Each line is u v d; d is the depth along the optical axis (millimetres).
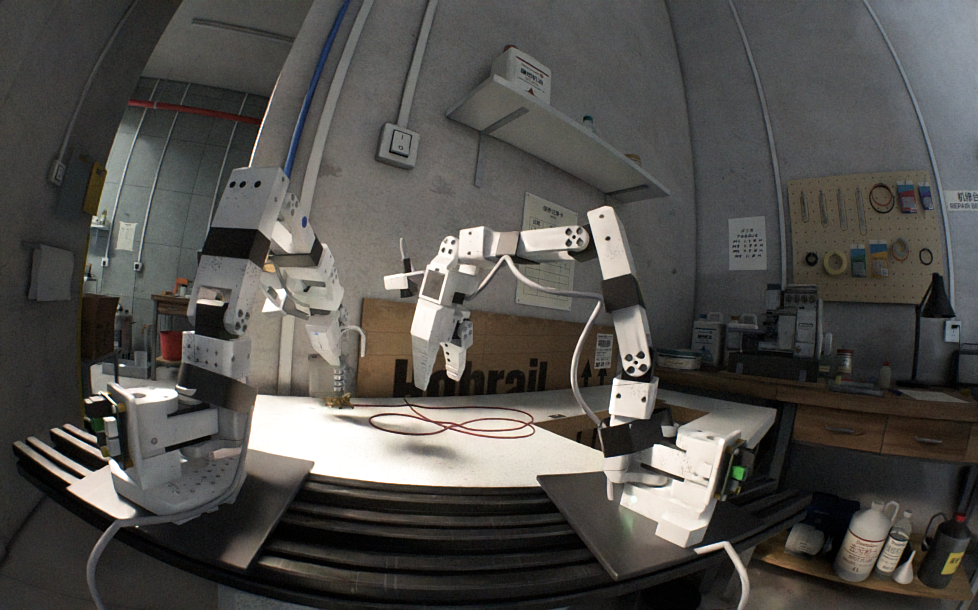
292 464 260
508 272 919
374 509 252
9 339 423
